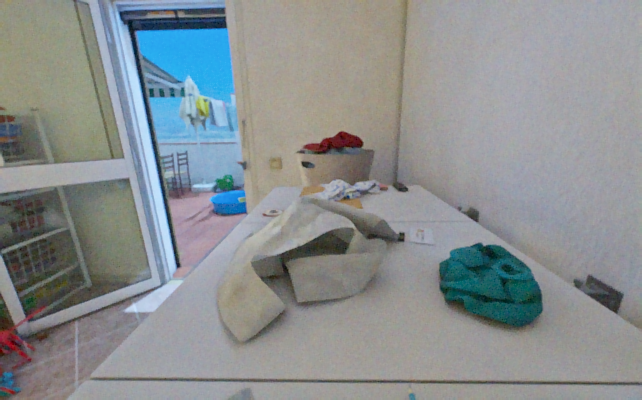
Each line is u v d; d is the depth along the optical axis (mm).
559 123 537
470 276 353
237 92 1775
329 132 1839
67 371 1407
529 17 616
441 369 253
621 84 421
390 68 1716
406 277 410
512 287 320
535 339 287
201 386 241
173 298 368
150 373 254
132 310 1880
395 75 1727
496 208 748
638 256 400
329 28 1660
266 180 1946
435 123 1185
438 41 1143
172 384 243
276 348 281
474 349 276
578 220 498
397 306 344
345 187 852
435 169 1190
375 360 265
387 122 1811
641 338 286
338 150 1375
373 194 926
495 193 752
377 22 1645
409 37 1570
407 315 327
